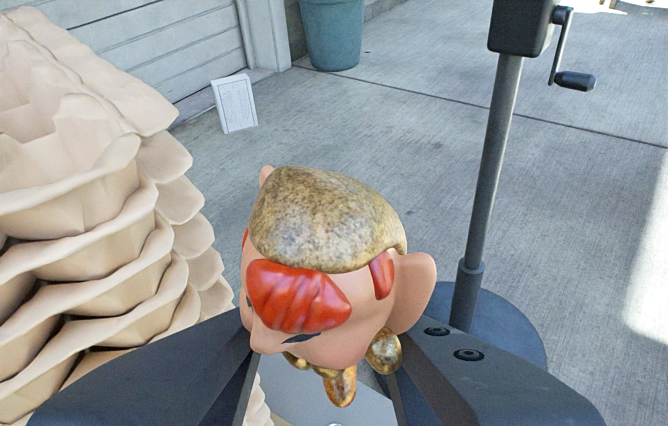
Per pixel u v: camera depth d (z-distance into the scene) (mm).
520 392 75
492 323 1282
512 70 744
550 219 1706
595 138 2124
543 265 1530
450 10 3754
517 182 1894
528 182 1890
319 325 81
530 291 1448
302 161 2107
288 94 2674
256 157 2155
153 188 177
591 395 1175
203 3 2583
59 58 244
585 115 2295
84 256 163
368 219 86
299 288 80
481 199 918
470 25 3440
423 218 1750
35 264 149
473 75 2740
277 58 2873
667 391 1172
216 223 1793
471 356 90
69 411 68
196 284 231
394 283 94
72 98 181
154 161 200
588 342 1295
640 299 1401
